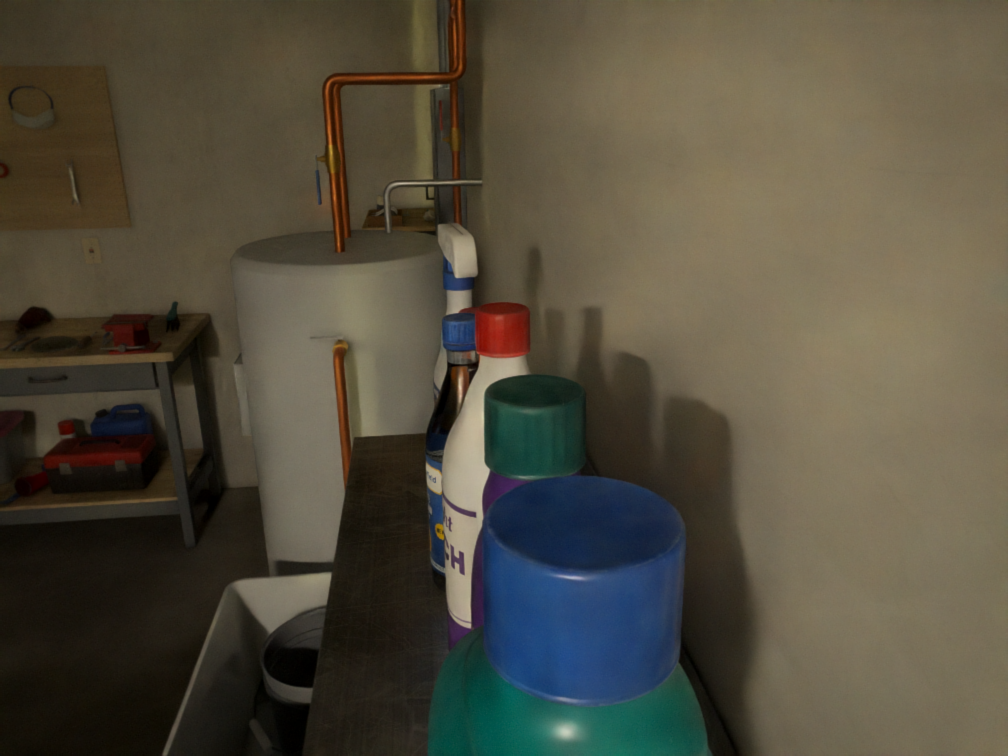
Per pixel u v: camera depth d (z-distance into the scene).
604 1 0.698
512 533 0.217
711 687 0.511
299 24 3.364
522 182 1.278
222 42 3.352
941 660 0.277
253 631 1.741
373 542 0.765
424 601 0.675
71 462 3.385
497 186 1.661
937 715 0.280
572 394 0.376
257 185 3.556
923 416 0.280
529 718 0.218
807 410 0.365
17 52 3.275
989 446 0.248
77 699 2.600
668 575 0.208
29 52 3.280
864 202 0.310
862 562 0.324
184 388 3.820
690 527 0.537
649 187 0.592
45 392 3.181
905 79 0.281
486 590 0.222
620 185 0.674
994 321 0.243
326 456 1.773
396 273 1.684
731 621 0.471
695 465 0.521
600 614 0.201
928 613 0.283
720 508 0.480
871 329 0.310
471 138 2.310
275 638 1.636
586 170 0.803
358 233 2.021
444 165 2.607
